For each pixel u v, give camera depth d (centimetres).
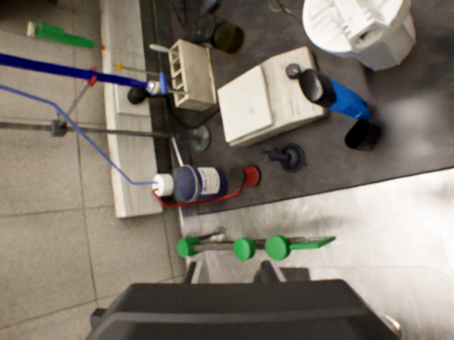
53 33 45.8
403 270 60.6
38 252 50.1
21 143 51.7
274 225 58.6
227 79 67.1
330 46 32.6
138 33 70.7
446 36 35.3
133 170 62.5
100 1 68.7
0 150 48.9
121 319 9.0
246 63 62.5
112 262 59.8
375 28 27.3
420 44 37.5
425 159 38.0
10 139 50.4
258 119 52.1
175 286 11.0
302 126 52.9
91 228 58.3
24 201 50.2
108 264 59.1
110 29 65.0
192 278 14.5
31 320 46.8
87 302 54.3
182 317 9.1
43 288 49.3
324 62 48.8
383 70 41.5
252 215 62.9
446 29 35.2
